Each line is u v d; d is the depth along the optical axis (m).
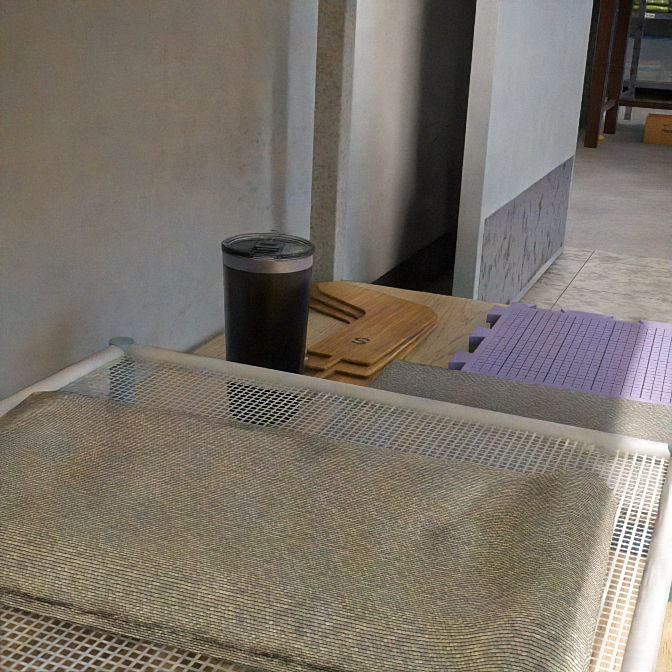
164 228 1.227
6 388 1.000
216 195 1.335
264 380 0.827
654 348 1.223
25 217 0.985
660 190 3.679
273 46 1.420
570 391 1.013
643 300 2.306
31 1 0.944
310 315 1.366
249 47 1.355
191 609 0.490
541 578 0.496
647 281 2.466
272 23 1.406
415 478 0.626
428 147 2.177
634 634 0.508
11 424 0.662
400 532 0.563
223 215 1.362
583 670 0.451
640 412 0.973
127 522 0.560
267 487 0.607
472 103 1.725
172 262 1.258
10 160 0.952
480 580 0.517
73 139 1.035
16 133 0.954
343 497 0.599
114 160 1.108
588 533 0.548
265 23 1.386
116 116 1.099
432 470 0.637
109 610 0.494
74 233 1.062
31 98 0.966
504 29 1.717
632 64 5.738
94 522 0.558
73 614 0.502
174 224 1.248
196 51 1.231
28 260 1.000
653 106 5.085
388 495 0.604
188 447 0.654
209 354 1.205
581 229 2.992
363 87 1.766
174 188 1.234
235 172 1.374
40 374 1.047
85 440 0.657
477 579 0.518
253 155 1.416
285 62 1.463
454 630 0.472
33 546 0.531
